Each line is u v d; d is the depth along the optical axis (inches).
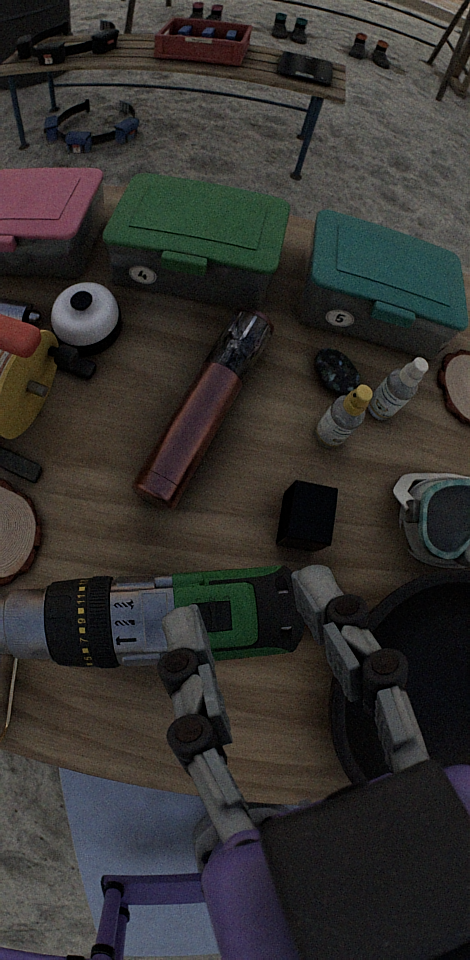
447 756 17.45
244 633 10.84
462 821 2.15
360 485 21.57
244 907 2.57
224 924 2.48
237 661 19.23
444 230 65.15
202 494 20.67
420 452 22.34
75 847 20.12
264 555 20.37
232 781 4.27
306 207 62.19
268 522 20.71
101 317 20.07
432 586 17.10
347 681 5.22
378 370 23.11
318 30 84.58
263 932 2.34
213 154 63.35
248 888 2.71
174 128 64.44
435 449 22.48
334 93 46.90
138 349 21.91
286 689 19.15
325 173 64.92
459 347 24.21
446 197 67.81
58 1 48.13
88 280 22.55
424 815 2.27
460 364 23.62
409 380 18.91
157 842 20.79
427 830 2.18
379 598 20.48
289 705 19.00
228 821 3.89
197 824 21.17
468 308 25.06
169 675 5.46
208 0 86.00
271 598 11.17
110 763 17.59
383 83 78.04
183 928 19.30
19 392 17.24
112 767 17.55
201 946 18.98
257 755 18.35
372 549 20.95
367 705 5.09
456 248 64.42
